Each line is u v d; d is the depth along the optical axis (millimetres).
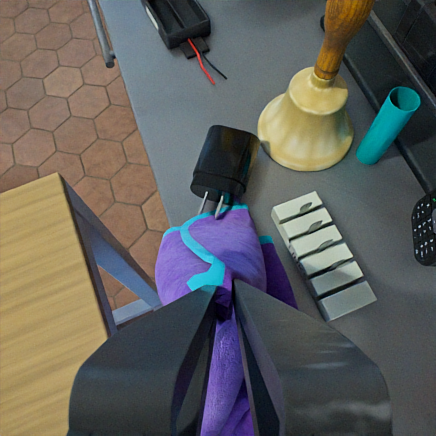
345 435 65
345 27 209
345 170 308
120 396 67
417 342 256
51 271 354
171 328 91
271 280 266
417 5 297
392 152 313
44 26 1605
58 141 1375
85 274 352
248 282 153
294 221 275
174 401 68
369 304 267
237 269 148
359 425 65
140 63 357
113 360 74
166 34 346
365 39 342
